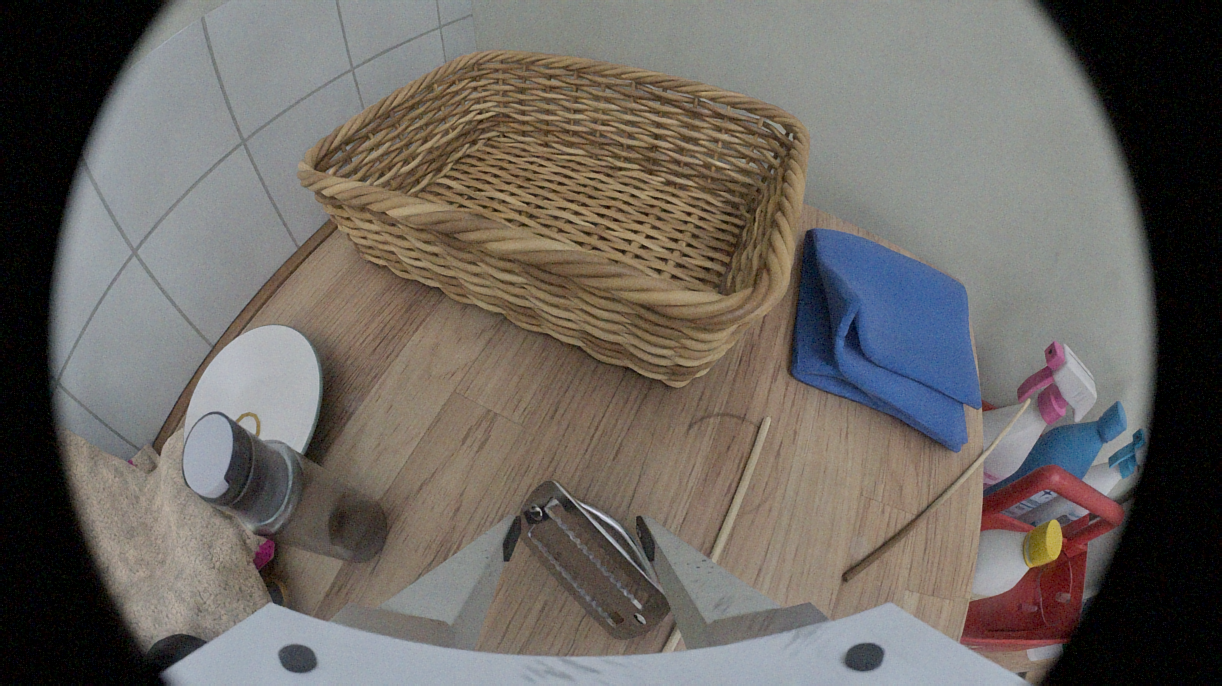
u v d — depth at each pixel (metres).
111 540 0.073
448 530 0.163
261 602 0.109
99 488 0.080
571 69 0.260
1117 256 0.146
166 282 0.153
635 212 0.274
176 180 0.137
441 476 0.177
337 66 0.212
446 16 0.275
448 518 0.166
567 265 0.140
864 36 0.196
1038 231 0.207
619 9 0.260
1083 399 0.172
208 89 0.129
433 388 0.202
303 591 0.137
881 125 0.241
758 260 0.181
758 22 0.227
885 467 0.183
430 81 0.245
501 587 0.151
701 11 0.238
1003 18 0.113
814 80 0.243
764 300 0.134
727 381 0.210
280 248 0.240
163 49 0.080
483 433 0.190
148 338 0.147
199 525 0.113
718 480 0.181
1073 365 0.171
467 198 0.280
